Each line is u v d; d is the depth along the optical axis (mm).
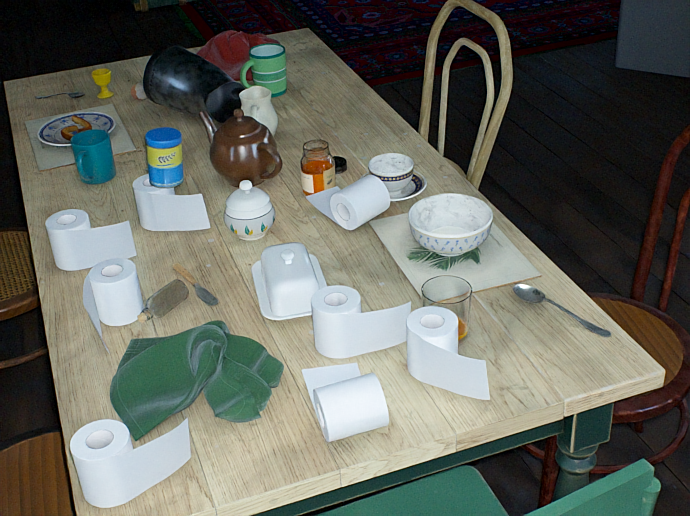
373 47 4715
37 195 2004
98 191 2003
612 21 4823
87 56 4876
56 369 1508
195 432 1368
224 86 2181
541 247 3124
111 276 1565
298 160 2068
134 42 5012
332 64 2525
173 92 2218
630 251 3073
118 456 1216
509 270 1657
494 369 1445
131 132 2241
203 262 1746
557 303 1576
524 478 2280
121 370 1468
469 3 2454
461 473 1686
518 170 3576
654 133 3767
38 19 5429
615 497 1088
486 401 1386
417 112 4066
